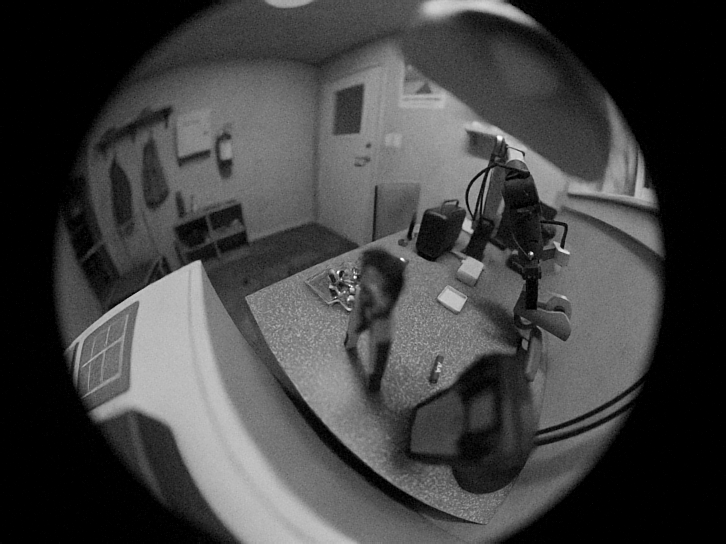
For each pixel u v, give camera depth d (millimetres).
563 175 400
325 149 1810
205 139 925
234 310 1146
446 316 348
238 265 1604
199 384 71
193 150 896
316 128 1750
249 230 1951
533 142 67
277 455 66
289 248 1936
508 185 216
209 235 1475
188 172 1045
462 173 949
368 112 1200
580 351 121
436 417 125
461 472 94
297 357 254
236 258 1687
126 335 60
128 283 520
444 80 72
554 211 451
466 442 60
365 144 1405
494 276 491
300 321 314
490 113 81
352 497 74
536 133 60
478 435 61
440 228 454
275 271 1581
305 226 2462
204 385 71
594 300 129
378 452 145
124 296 431
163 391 51
